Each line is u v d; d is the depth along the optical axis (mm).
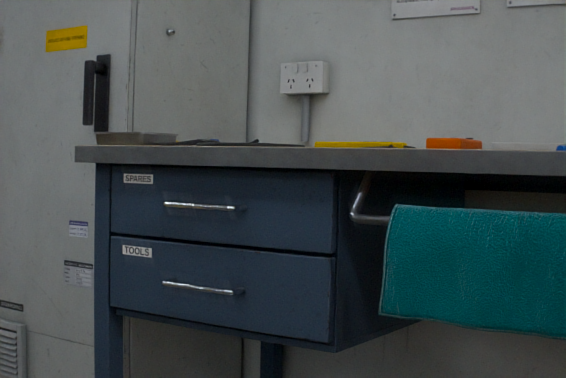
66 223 1750
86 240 1715
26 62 1828
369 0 1830
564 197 1591
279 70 1964
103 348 1449
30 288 1822
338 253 1199
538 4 1611
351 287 1236
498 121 1666
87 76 1641
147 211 1380
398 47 1791
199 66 1839
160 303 1365
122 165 1439
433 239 1032
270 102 1979
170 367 1784
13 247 1855
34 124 1810
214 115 1892
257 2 2000
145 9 1680
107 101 1670
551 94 1604
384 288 1067
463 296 1007
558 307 936
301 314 1211
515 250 973
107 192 1439
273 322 1239
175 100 1774
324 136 1896
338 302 1204
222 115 1918
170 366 1784
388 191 1333
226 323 1288
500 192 1665
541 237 959
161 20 1724
